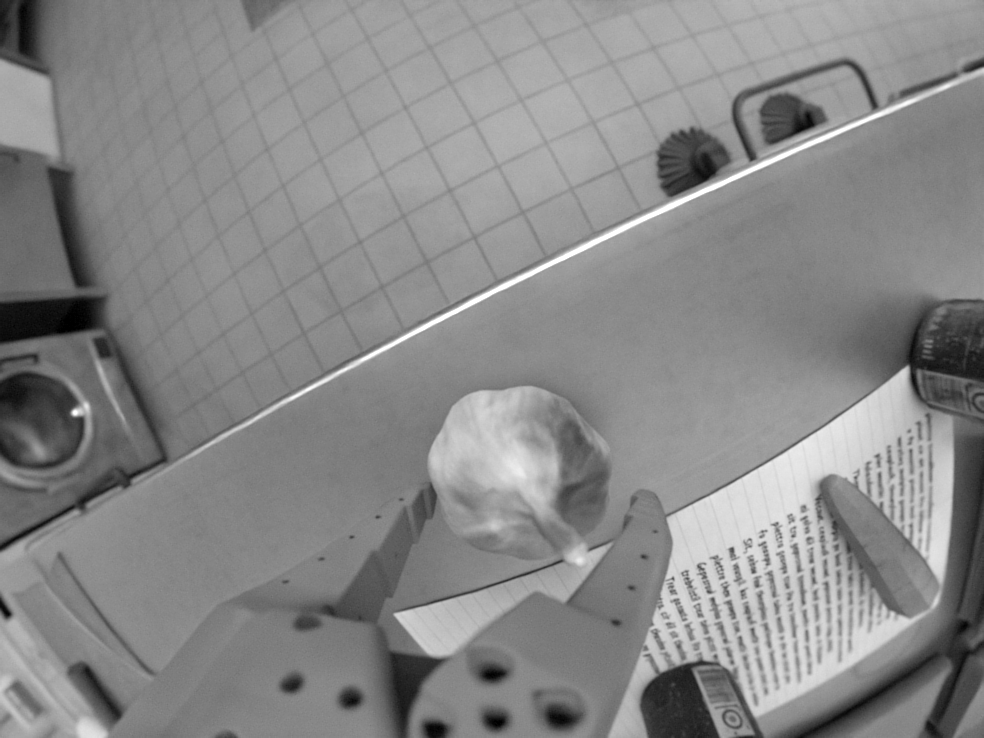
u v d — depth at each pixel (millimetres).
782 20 801
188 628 170
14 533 556
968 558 125
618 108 910
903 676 143
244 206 1028
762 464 126
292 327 1075
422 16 899
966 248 102
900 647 138
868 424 119
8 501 575
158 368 1146
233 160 1007
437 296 1029
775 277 115
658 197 941
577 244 121
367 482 138
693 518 130
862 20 753
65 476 758
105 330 1124
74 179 1061
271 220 1029
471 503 92
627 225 117
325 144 982
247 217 1033
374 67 935
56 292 886
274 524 146
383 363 130
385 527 86
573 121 926
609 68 891
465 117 946
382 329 1055
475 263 1007
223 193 1026
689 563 134
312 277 1047
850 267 111
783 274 115
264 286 1063
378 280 1034
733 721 104
